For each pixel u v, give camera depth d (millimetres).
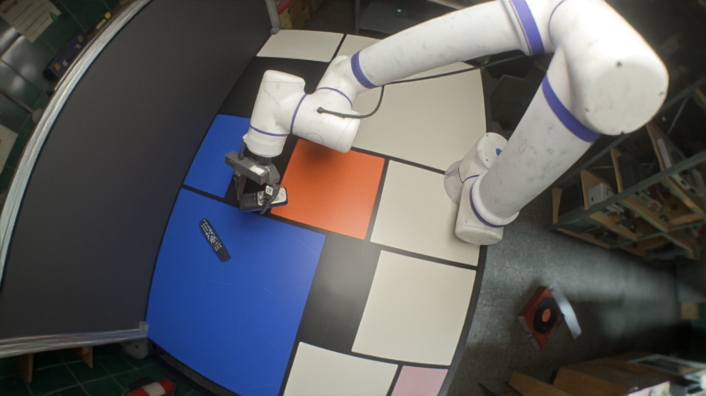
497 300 1431
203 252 870
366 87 541
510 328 1341
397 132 1015
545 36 213
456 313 766
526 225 1601
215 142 1034
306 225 898
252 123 539
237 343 751
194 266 851
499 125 1915
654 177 447
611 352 970
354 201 922
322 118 513
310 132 530
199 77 875
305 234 887
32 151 213
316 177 958
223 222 909
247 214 917
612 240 1238
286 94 504
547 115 246
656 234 698
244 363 723
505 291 1447
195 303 800
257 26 1123
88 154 437
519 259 1517
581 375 755
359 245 868
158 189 826
